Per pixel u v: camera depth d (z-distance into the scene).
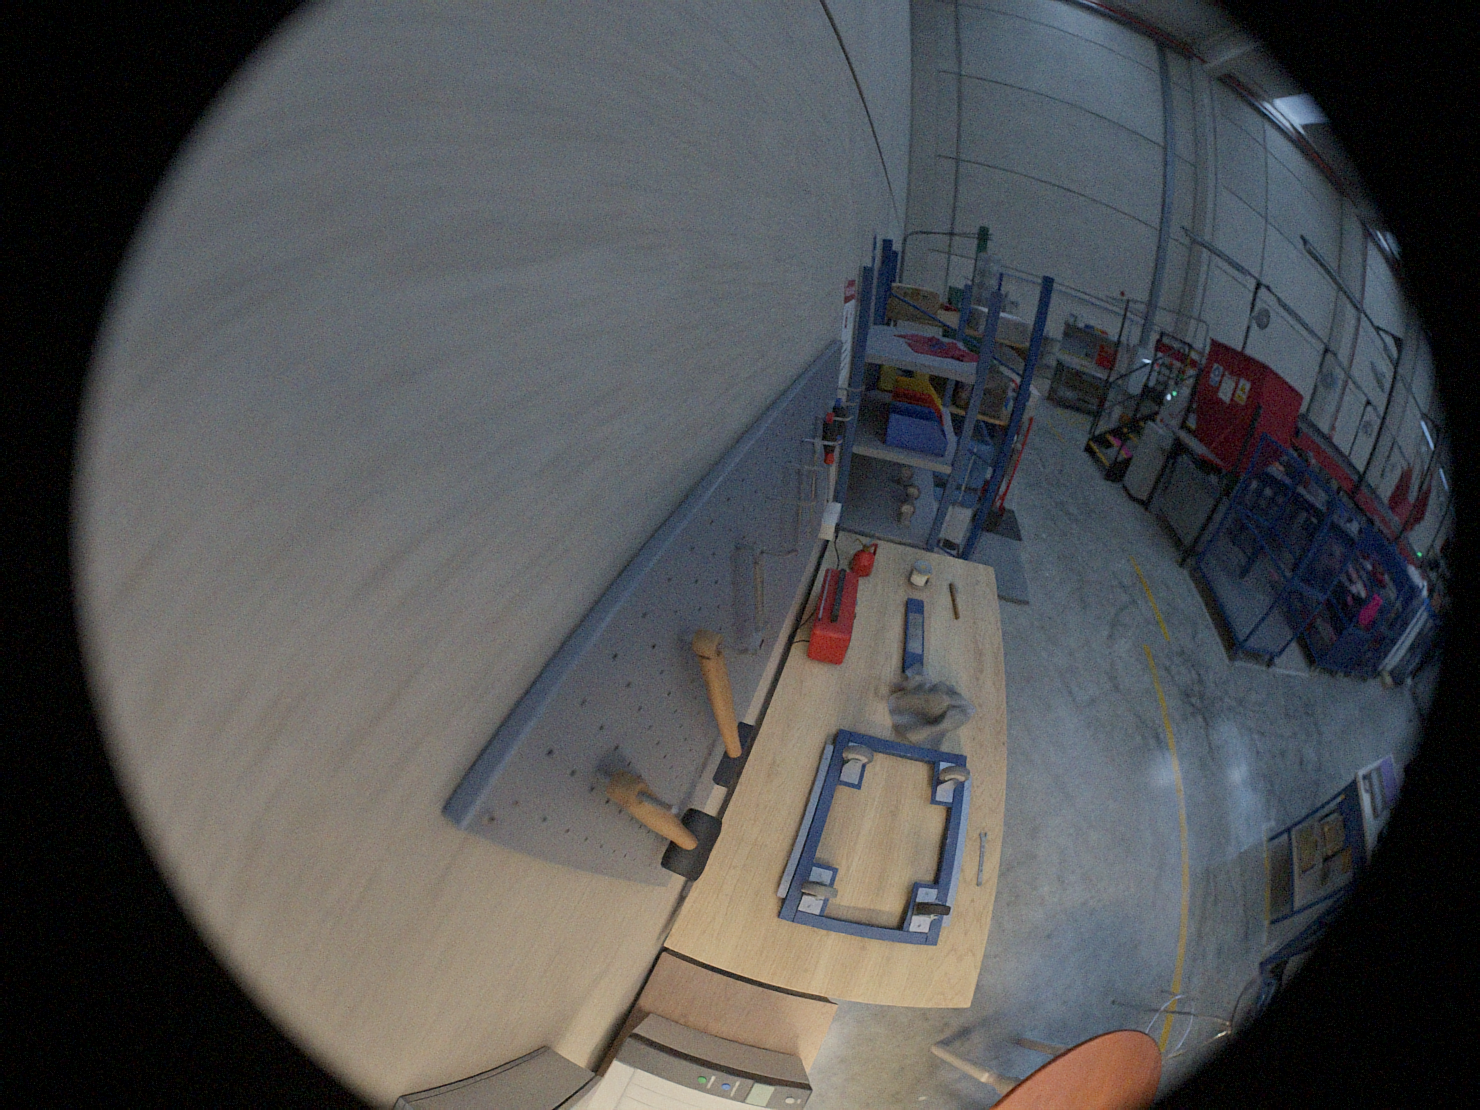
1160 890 0.704
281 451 0.054
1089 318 5.392
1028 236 5.047
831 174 0.515
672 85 0.142
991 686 1.029
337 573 0.080
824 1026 0.395
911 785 0.818
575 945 0.234
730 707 0.391
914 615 1.239
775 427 0.481
